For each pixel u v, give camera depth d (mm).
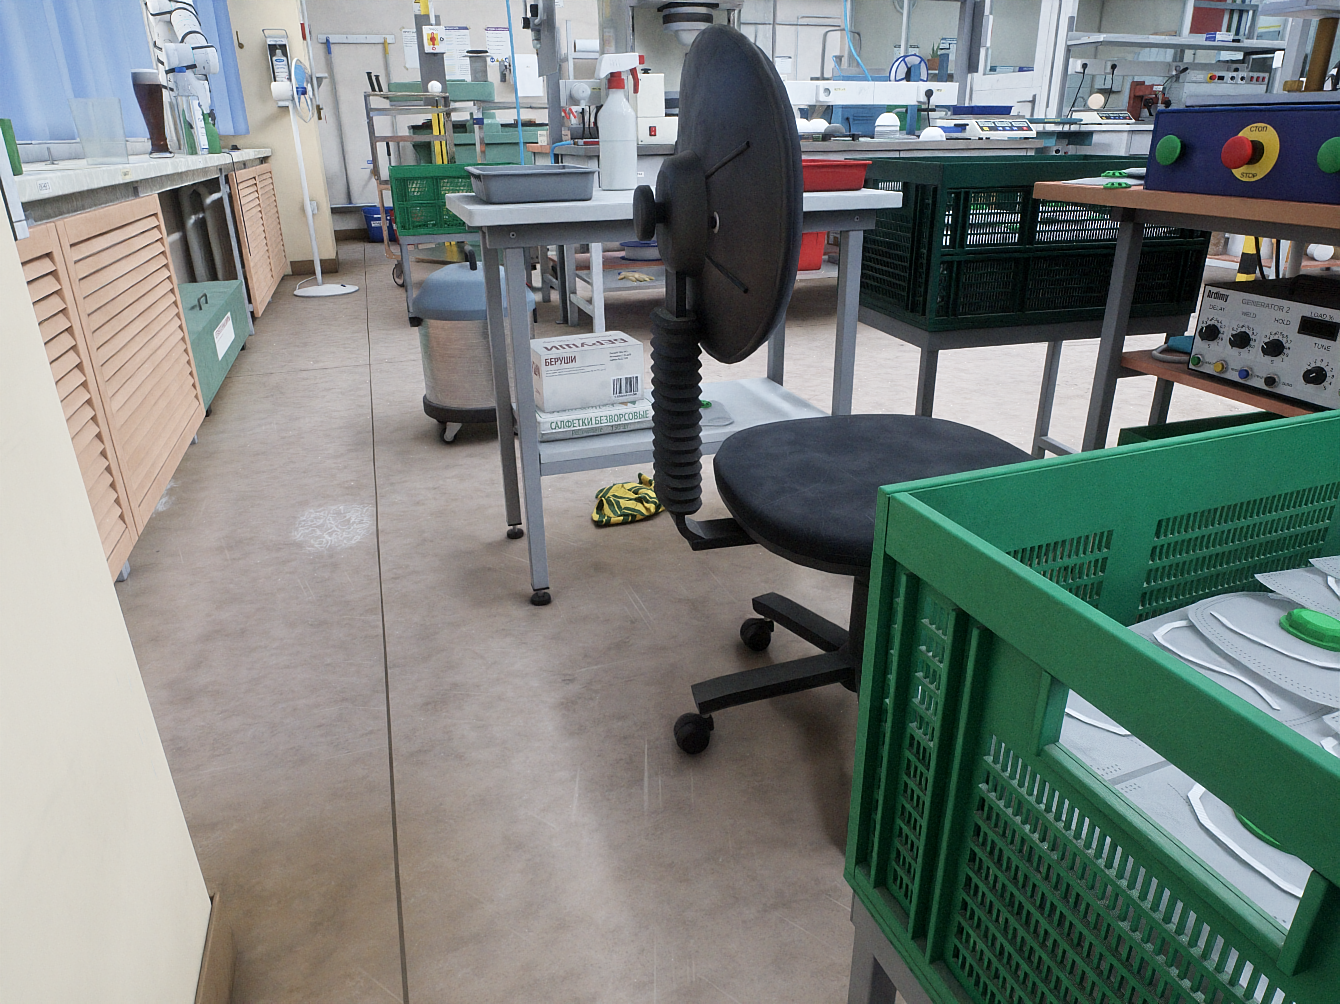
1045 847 406
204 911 868
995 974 460
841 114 4327
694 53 918
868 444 1199
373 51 7132
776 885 1024
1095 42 5812
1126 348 3485
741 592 1679
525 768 1221
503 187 1383
